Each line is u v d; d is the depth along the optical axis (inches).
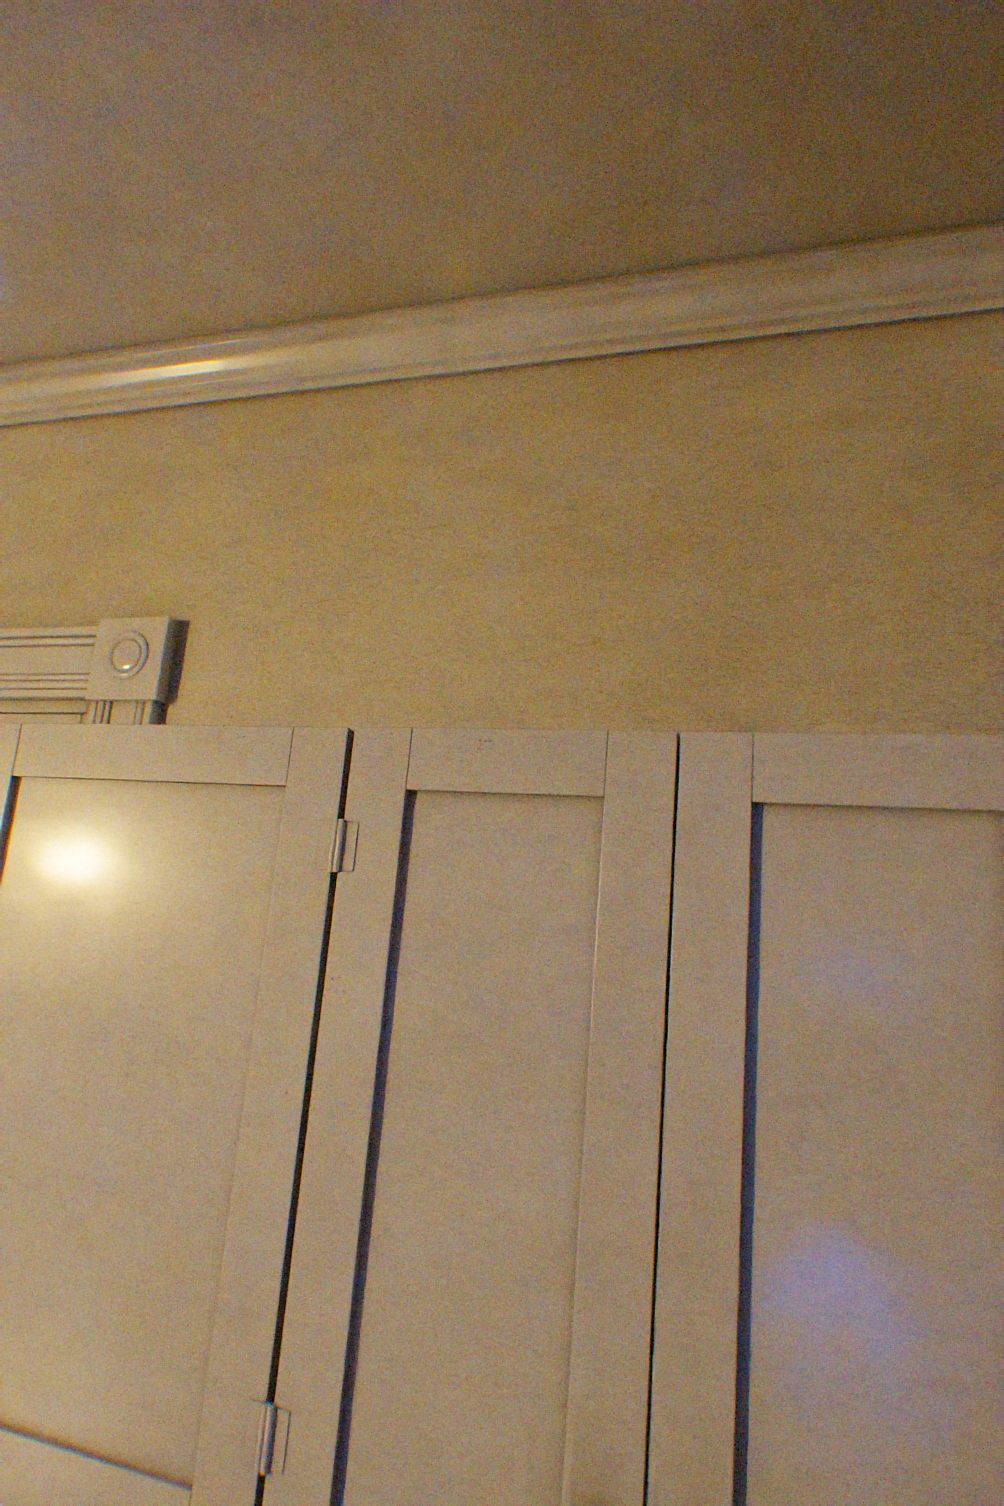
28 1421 30.17
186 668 50.23
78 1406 29.76
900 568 39.78
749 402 43.66
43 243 45.90
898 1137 24.43
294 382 51.85
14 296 50.14
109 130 38.86
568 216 41.24
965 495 39.64
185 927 32.54
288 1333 27.87
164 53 35.15
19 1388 30.52
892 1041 24.98
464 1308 26.79
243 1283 28.69
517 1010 28.27
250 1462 27.35
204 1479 27.70
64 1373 30.16
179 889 32.97
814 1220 24.59
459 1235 27.29
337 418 50.92
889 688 38.81
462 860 29.90
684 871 27.37
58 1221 31.47
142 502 53.91
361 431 50.22
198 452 53.46
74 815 35.12
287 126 37.89
